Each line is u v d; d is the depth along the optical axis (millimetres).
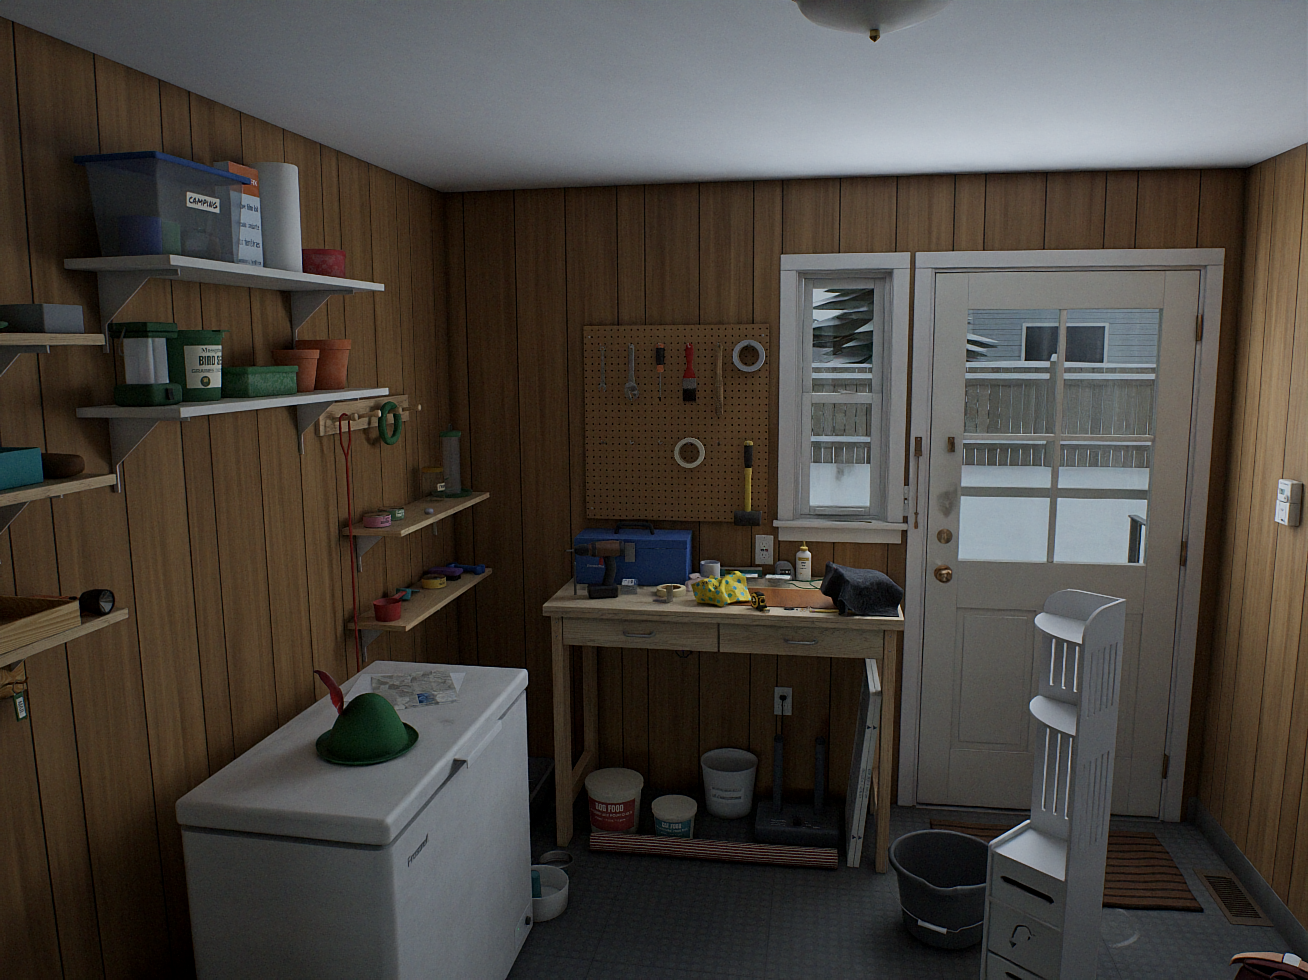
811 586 3499
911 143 2843
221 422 2338
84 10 1644
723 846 3297
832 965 2734
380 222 3166
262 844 1923
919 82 2181
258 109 2368
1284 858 2823
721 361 3527
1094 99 2318
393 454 3304
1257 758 3028
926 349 3442
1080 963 2203
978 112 2460
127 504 2017
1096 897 2214
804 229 3467
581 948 2826
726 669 3755
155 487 2104
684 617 3185
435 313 3640
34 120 1741
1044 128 2636
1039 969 2194
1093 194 3279
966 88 2230
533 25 1782
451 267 3717
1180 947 2775
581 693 3876
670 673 3797
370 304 3110
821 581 3573
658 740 3847
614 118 2521
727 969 2723
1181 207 3235
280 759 2153
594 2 1666
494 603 3886
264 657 2541
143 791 2074
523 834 2763
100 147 1911
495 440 3786
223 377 2196
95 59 1887
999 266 3359
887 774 3172
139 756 2062
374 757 2149
